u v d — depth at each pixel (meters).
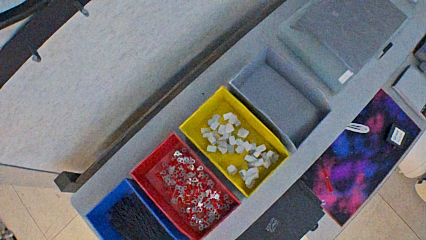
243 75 0.549
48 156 0.514
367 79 0.583
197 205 0.542
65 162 0.579
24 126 0.404
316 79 0.589
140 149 0.581
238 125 0.573
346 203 0.975
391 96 1.046
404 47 0.593
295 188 0.596
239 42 0.616
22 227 1.866
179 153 0.561
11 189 1.931
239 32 0.588
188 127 0.542
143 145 0.582
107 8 0.367
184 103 0.595
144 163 0.511
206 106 0.530
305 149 0.561
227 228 0.540
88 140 0.590
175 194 0.545
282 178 0.553
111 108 0.569
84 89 0.460
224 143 0.557
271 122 0.505
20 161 0.453
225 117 0.569
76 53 0.386
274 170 0.516
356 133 1.024
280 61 0.543
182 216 0.545
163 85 0.665
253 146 0.555
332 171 1.002
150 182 0.562
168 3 0.455
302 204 0.588
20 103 0.365
